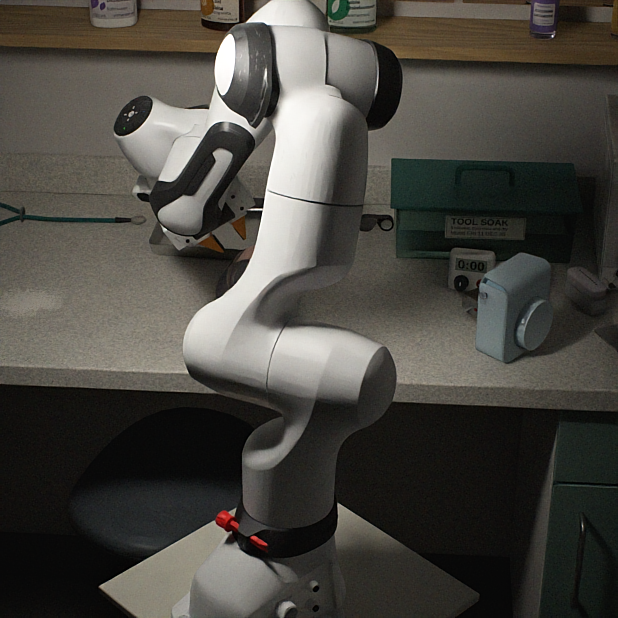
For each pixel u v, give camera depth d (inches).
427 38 99.93
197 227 83.56
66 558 128.91
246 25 69.44
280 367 68.73
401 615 76.08
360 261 102.99
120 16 100.85
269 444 71.84
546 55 98.38
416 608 76.51
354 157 67.59
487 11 102.94
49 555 128.88
